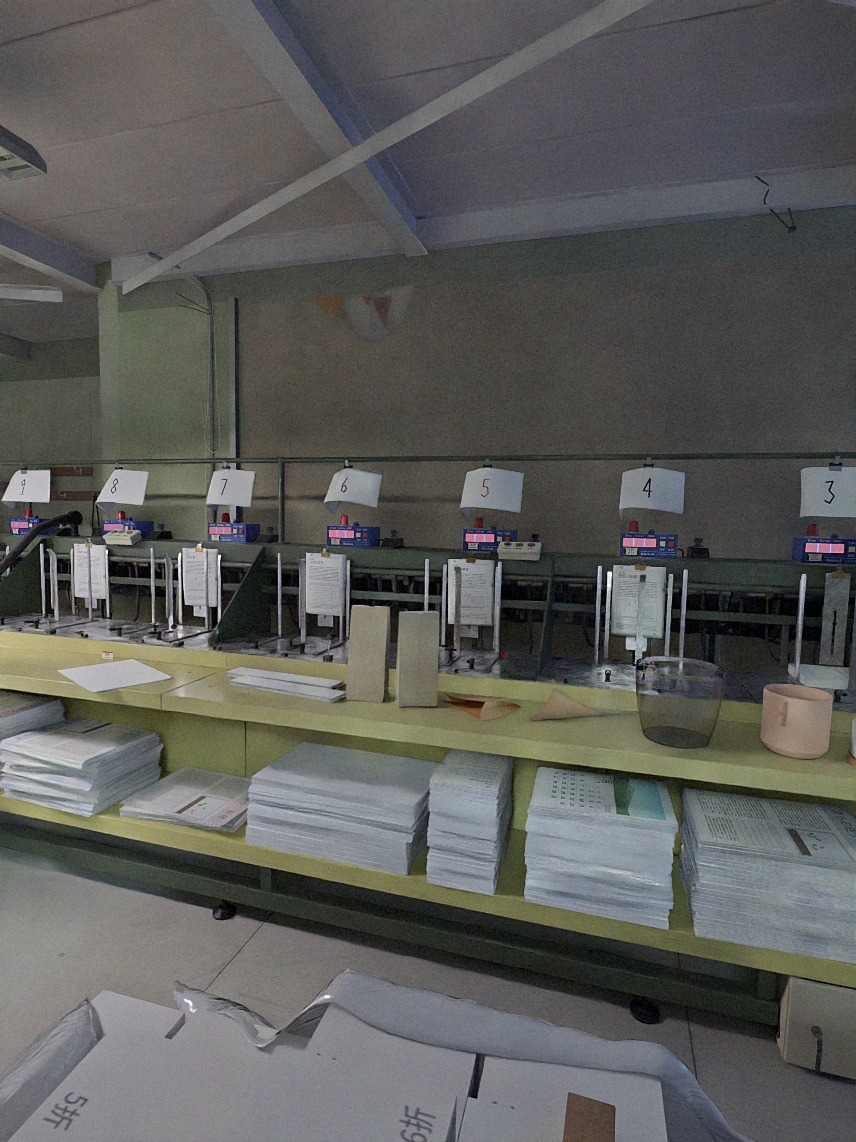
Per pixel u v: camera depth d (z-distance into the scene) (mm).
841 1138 1339
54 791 2135
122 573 3083
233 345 3814
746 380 3046
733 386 3065
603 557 2317
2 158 2452
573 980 1794
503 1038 972
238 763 2360
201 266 3838
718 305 3054
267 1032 1100
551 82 2333
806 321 2949
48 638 2499
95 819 2097
